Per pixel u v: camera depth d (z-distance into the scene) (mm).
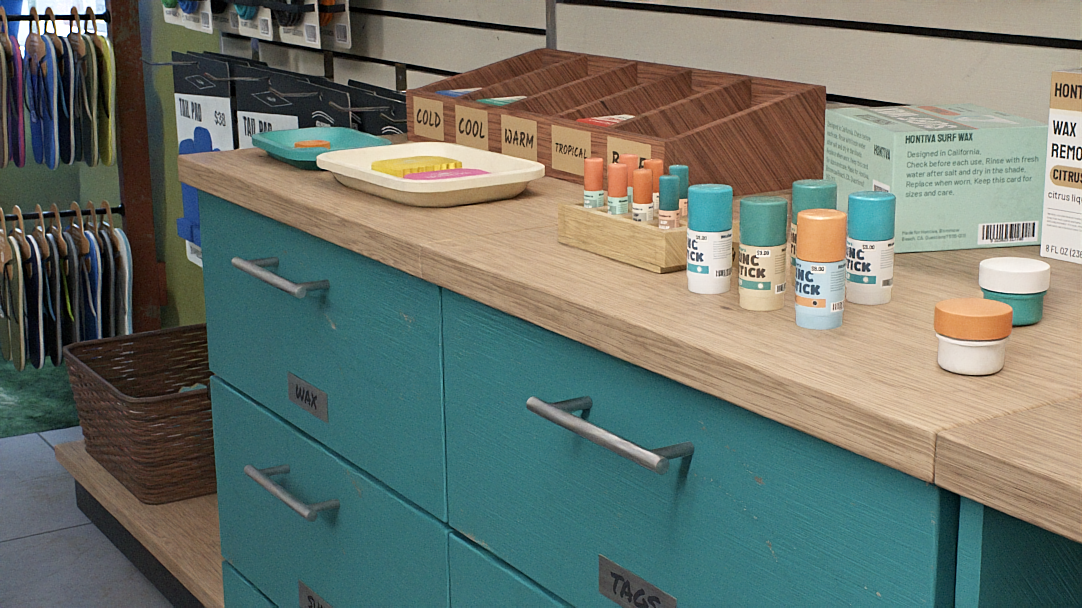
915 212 1342
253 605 1960
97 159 3489
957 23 1538
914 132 1326
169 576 2723
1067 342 1081
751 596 1105
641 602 1221
